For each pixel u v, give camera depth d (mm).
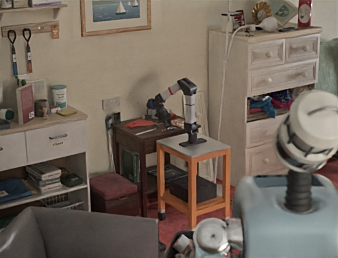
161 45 4941
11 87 4353
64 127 4217
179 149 4298
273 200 1626
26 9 4102
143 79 4925
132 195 4521
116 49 4731
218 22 5191
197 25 5083
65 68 4541
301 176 1564
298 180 1570
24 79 4275
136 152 4599
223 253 1578
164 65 5001
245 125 4955
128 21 4722
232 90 5011
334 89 5741
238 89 4947
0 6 4178
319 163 1500
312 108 1403
